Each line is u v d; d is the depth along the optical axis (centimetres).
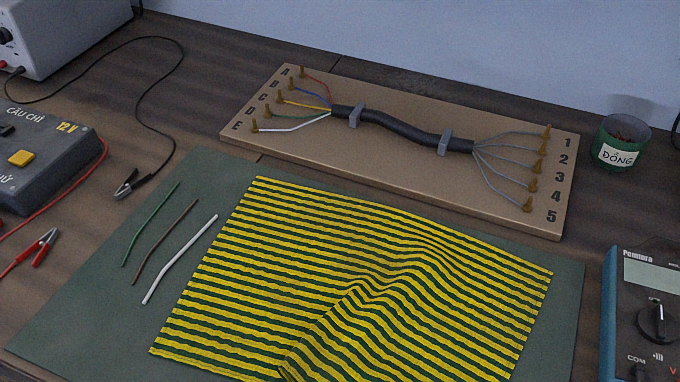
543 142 77.5
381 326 58.6
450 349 58.3
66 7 93.3
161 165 78.8
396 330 59.5
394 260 66.4
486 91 92.6
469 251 67.7
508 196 72.1
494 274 65.2
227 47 102.4
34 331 59.8
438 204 73.3
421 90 92.7
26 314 61.7
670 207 73.6
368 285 63.1
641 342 54.9
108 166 79.1
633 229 70.9
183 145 82.4
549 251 68.3
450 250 67.5
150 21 109.3
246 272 65.3
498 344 58.7
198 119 86.9
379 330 58.4
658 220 72.0
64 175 75.6
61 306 62.1
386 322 59.0
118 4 104.1
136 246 68.3
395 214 72.0
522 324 60.5
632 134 79.4
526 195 73.1
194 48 102.1
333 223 70.8
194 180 76.7
